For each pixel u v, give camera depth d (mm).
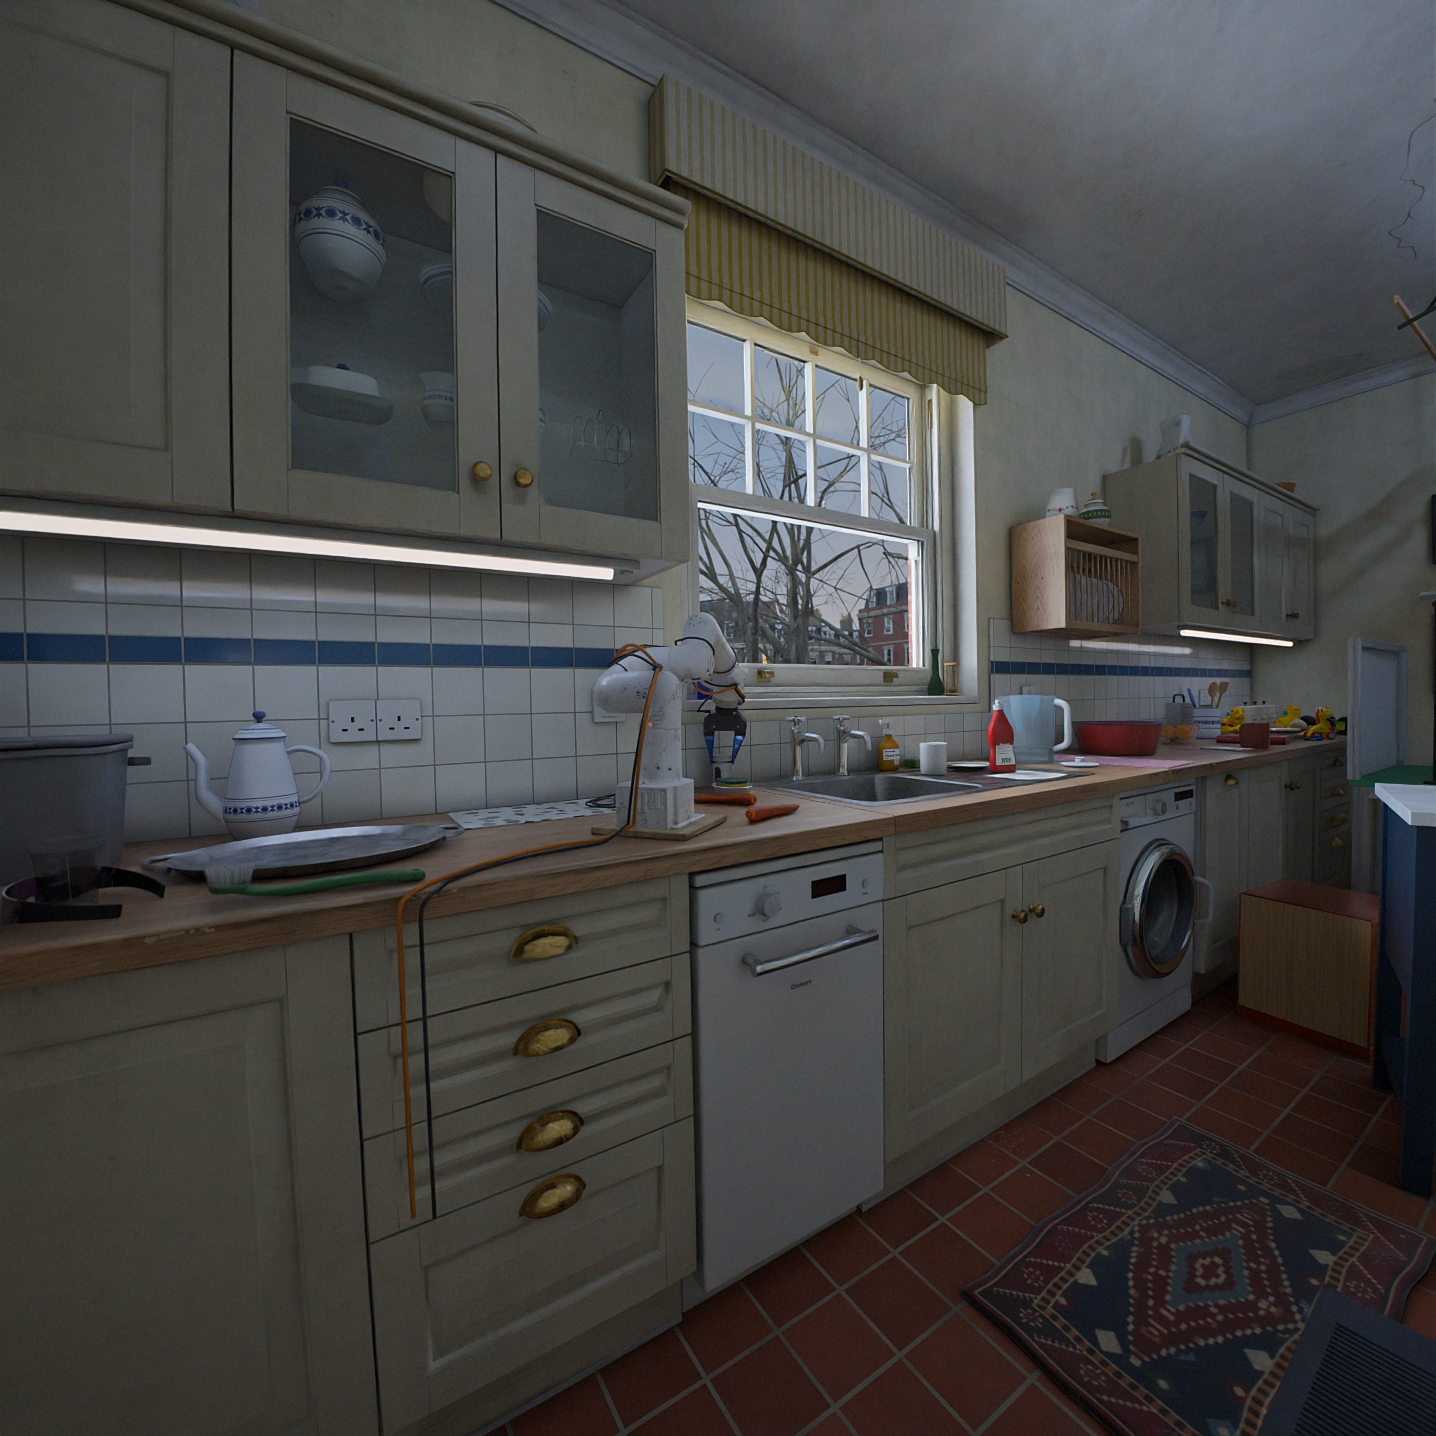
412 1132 834
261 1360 742
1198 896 2183
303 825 1245
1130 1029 1958
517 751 1470
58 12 807
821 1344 1082
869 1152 1280
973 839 1472
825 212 1845
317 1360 773
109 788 918
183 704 1142
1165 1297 1136
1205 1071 1849
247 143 928
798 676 2084
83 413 839
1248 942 2144
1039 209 2200
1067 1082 1817
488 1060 892
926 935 1385
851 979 1246
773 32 1586
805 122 1840
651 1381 1025
